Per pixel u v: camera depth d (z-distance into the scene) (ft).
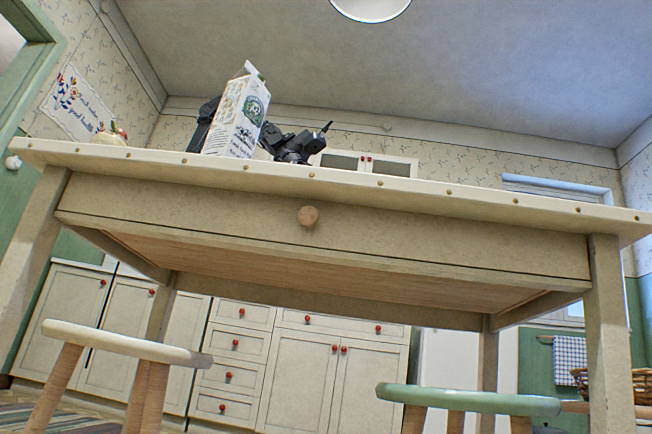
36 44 7.040
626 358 1.819
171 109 11.713
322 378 6.998
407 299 3.239
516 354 7.047
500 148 11.137
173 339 7.243
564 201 1.982
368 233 2.143
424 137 11.261
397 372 7.041
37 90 6.833
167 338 7.248
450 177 10.736
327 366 7.086
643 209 9.602
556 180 10.736
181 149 11.108
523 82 9.505
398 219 2.176
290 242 2.122
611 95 9.296
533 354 8.831
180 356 1.903
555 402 1.693
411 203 2.096
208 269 3.273
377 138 11.237
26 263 2.027
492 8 7.721
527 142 11.236
